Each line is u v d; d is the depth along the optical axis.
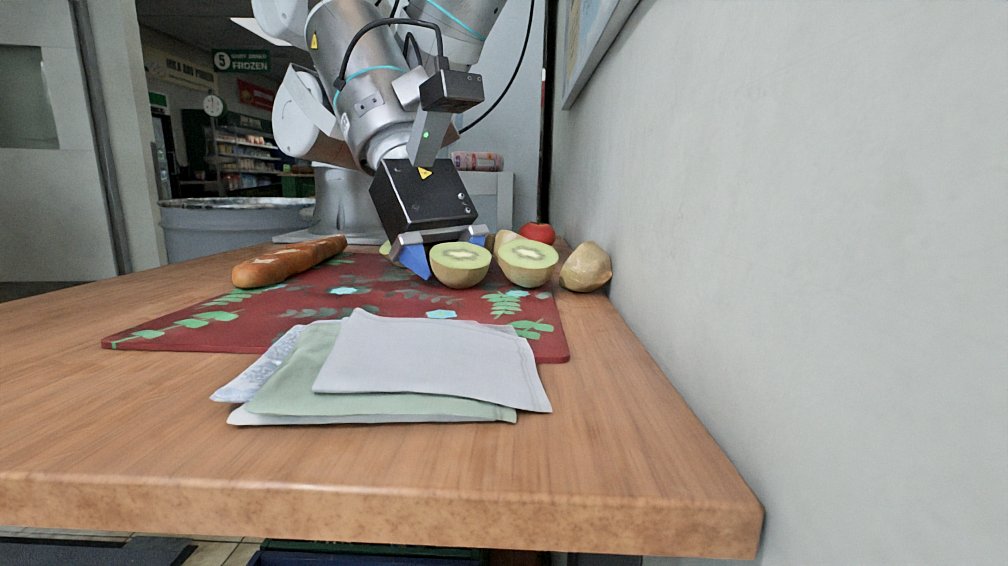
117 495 0.158
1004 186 0.084
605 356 0.277
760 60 0.172
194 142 7.031
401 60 0.481
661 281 0.284
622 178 0.402
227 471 0.161
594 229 0.546
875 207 0.114
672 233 0.266
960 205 0.092
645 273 0.320
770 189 0.163
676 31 0.269
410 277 0.470
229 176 7.240
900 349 0.106
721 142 0.204
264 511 0.157
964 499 0.090
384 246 0.520
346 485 0.156
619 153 0.417
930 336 0.098
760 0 0.173
